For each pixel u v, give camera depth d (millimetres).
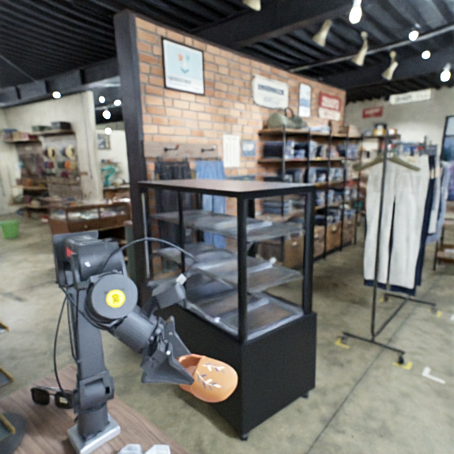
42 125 8355
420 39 4818
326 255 5443
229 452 1842
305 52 5013
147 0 3239
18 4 3581
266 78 4179
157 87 3021
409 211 2698
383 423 2045
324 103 5397
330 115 5606
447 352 2773
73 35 4138
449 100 7947
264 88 4173
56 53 4946
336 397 2241
